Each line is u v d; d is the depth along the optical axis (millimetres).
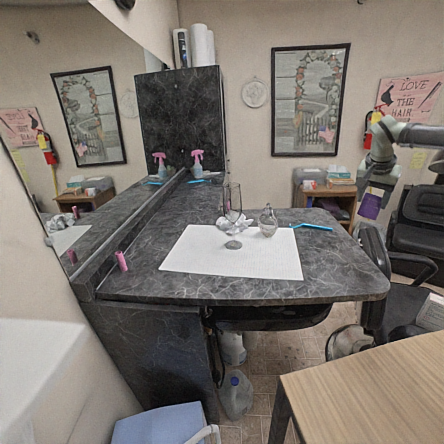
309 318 589
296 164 2070
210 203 1100
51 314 461
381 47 1571
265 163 2092
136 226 830
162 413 660
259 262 639
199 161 1696
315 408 413
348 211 1945
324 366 489
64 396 485
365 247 828
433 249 1462
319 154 1976
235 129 1970
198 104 1503
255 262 641
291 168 2092
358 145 1928
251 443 870
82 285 518
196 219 939
